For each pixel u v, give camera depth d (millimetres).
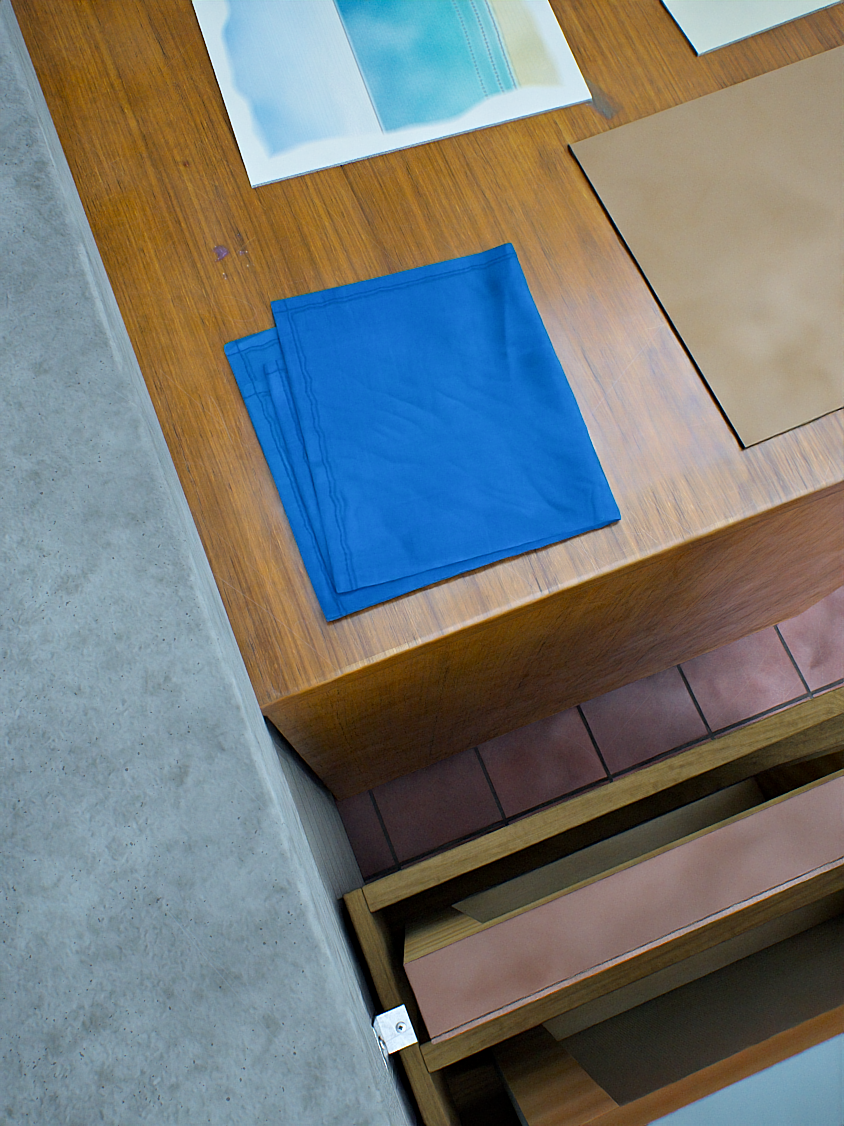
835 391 571
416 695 742
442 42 644
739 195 611
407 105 629
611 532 547
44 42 643
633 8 657
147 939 272
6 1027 265
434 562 534
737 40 649
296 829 308
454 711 900
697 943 672
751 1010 723
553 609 641
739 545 687
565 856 933
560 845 979
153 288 589
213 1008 267
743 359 577
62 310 330
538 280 594
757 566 804
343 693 629
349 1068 263
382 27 647
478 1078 916
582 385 574
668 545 546
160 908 275
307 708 629
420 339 576
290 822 297
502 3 654
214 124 625
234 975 270
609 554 543
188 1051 264
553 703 1160
